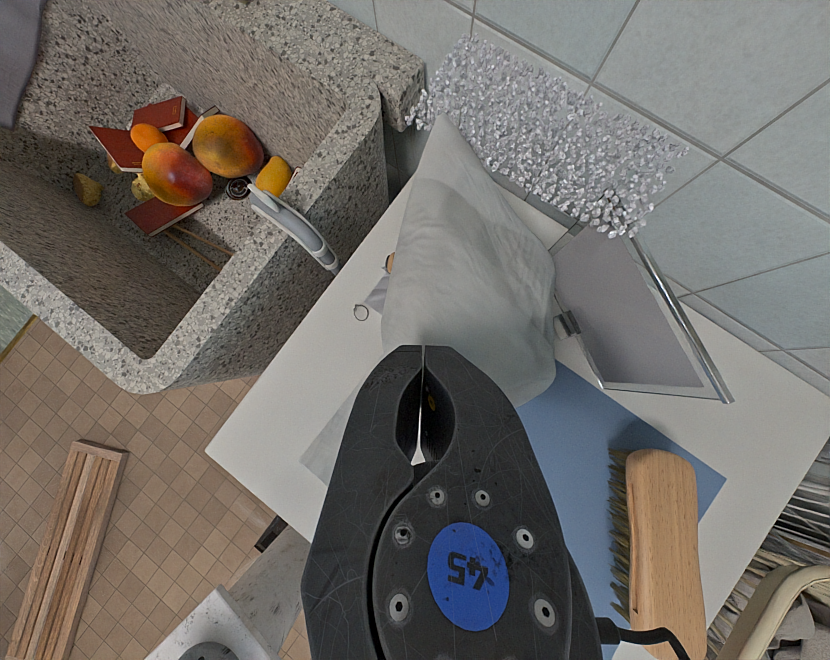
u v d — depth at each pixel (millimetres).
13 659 1099
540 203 423
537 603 50
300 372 318
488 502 65
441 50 322
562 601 51
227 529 1137
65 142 626
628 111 261
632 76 239
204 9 365
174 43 494
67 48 559
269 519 1132
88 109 625
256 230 326
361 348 317
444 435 110
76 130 629
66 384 1231
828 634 510
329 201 351
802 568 454
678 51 211
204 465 1166
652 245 364
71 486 1153
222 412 1184
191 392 1199
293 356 320
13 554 1171
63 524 1140
